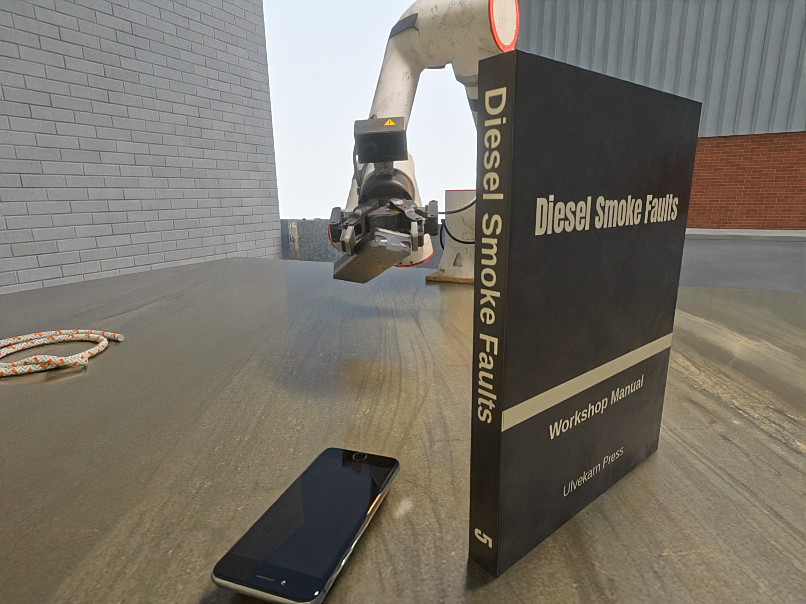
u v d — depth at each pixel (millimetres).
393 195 603
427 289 1062
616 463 341
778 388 508
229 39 3672
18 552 288
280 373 572
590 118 241
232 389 527
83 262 2873
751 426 428
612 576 263
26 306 953
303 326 777
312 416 460
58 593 258
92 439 422
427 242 778
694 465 368
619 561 274
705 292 988
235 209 3889
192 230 3540
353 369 582
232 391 522
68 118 2724
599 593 252
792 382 523
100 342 675
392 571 269
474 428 256
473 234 1124
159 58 3179
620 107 258
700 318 789
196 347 677
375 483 321
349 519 286
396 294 1014
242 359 624
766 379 532
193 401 498
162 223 3316
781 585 256
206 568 273
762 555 277
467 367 583
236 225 3915
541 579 262
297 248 4386
